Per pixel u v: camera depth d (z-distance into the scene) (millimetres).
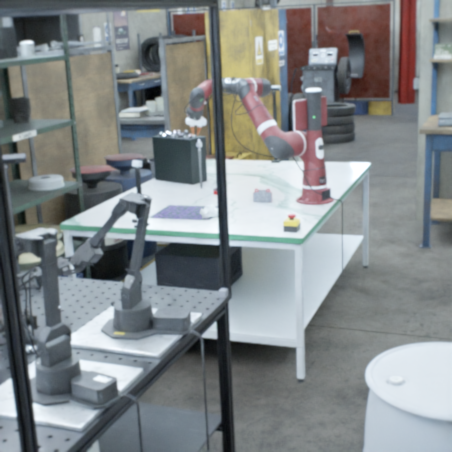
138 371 2219
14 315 1624
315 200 4151
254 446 3211
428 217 5711
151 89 12950
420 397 2059
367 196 5225
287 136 4059
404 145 10156
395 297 4802
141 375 2224
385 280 5113
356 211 6913
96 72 5439
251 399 3606
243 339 3796
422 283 5025
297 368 3736
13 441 1901
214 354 4107
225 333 2861
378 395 2093
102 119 5555
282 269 4717
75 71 5180
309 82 12540
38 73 4781
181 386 3765
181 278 4340
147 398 3661
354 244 5157
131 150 10749
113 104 5695
